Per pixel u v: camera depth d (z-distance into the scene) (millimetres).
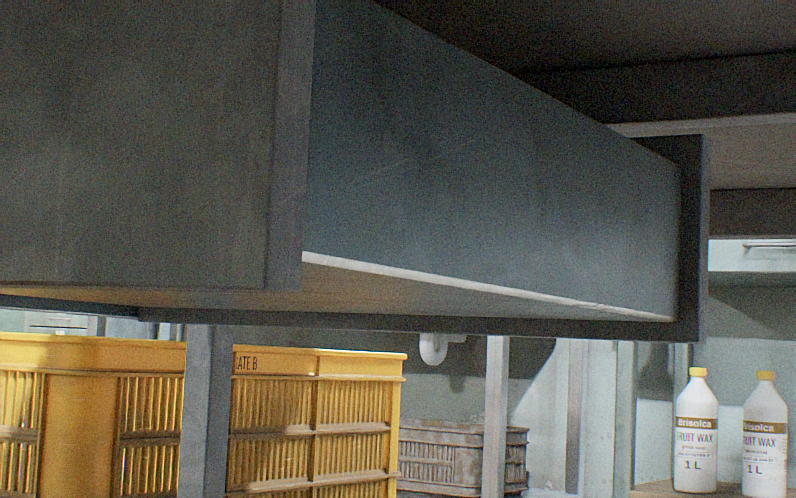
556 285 587
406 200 461
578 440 2935
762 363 2789
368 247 437
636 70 811
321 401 1425
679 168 761
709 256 2435
